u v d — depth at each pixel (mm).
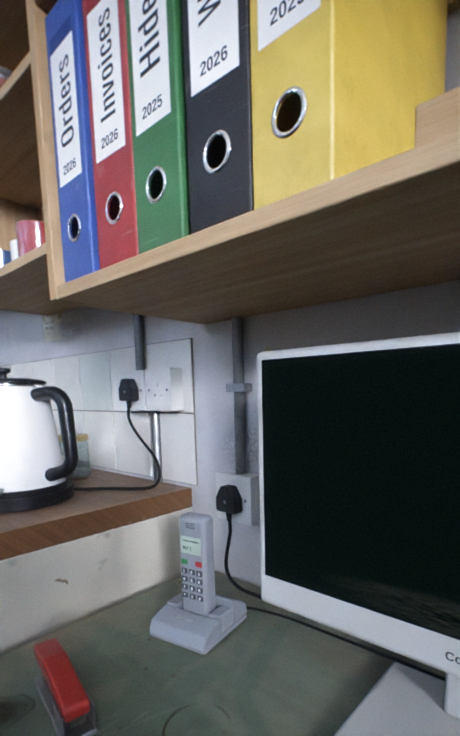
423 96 431
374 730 415
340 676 512
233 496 728
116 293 545
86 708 424
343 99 307
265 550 515
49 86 547
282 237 359
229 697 480
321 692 485
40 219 1141
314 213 312
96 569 702
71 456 705
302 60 308
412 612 401
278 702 471
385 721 426
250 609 676
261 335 717
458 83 489
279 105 326
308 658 548
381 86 354
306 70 306
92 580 698
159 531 796
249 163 350
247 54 339
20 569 610
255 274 469
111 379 1022
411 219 326
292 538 485
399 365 383
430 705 446
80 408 1136
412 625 404
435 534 379
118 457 1041
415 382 375
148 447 892
